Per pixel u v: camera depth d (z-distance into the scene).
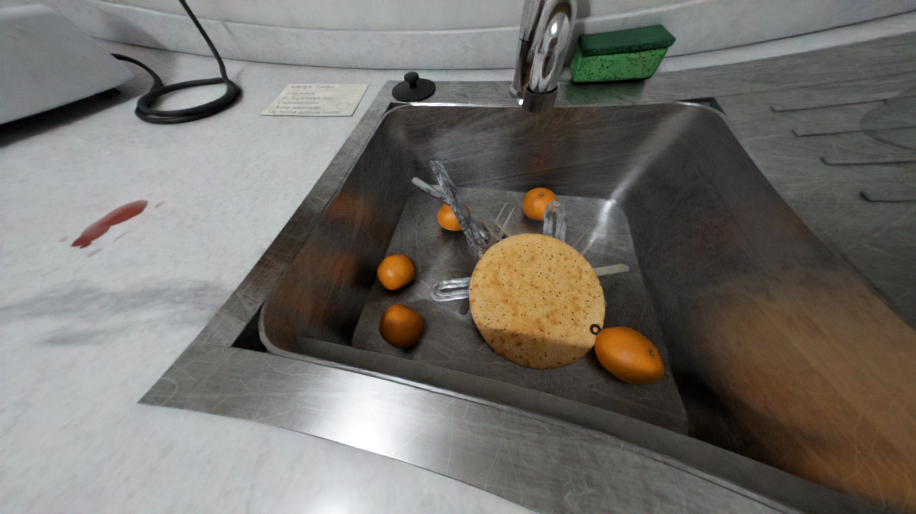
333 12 0.411
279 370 0.173
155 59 0.504
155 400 0.172
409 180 0.475
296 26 0.440
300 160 0.314
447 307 0.356
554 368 0.299
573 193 0.449
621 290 0.350
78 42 0.387
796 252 0.207
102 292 0.226
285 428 0.155
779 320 0.210
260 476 0.147
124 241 0.256
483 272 0.328
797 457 0.200
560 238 0.344
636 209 0.395
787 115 0.271
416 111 0.376
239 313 0.200
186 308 0.210
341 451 0.148
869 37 0.322
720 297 0.250
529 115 0.346
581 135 0.356
